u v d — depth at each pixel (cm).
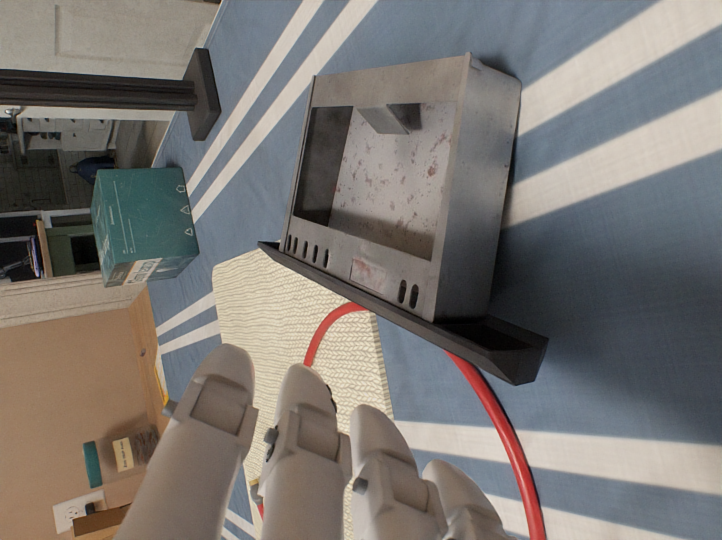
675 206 14.4
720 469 14.4
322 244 23.4
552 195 17.6
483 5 19.0
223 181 45.7
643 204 15.1
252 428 9.1
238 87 39.7
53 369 130.9
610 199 15.9
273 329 39.7
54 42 193.7
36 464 125.0
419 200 22.0
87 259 654.8
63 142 526.0
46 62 204.9
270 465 9.4
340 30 27.0
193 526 6.6
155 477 7.2
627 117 15.1
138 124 454.1
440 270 17.1
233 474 8.1
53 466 126.7
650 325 15.4
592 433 17.7
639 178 15.1
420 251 21.8
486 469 22.4
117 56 212.6
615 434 16.9
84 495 128.4
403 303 18.6
